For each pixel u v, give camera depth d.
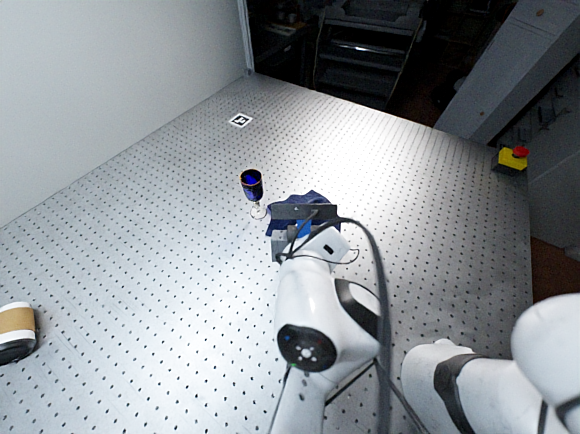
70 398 0.387
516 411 0.220
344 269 0.525
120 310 0.467
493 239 0.577
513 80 1.320
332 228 0.344
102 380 0.399
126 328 0.448
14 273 0.510
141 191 0.655
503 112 1.490
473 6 2.715
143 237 0.567
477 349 0.434
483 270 0.528
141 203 0.630
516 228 0.597
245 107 0.925
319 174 0.705
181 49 0.772
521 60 1.270
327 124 0.862
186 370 0.409
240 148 0.773
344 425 0.369
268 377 0.405
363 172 0.713
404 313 0.470
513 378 0.238
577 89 1.375
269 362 0.418
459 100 1.677
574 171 1.208
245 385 0.398
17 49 0.473
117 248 0.549
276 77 2.248
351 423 0.371
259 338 0.440
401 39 2.550
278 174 0.703
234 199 0.642
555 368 0.144
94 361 0.415
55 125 0.579
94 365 0.412
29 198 0.600
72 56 0.549
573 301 0.160
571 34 1.107
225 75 0.994
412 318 0.474
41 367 0.409
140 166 0.716
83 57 0.567
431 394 0.337
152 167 0.716
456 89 2.392
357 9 1.588
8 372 0.404
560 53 1.188
